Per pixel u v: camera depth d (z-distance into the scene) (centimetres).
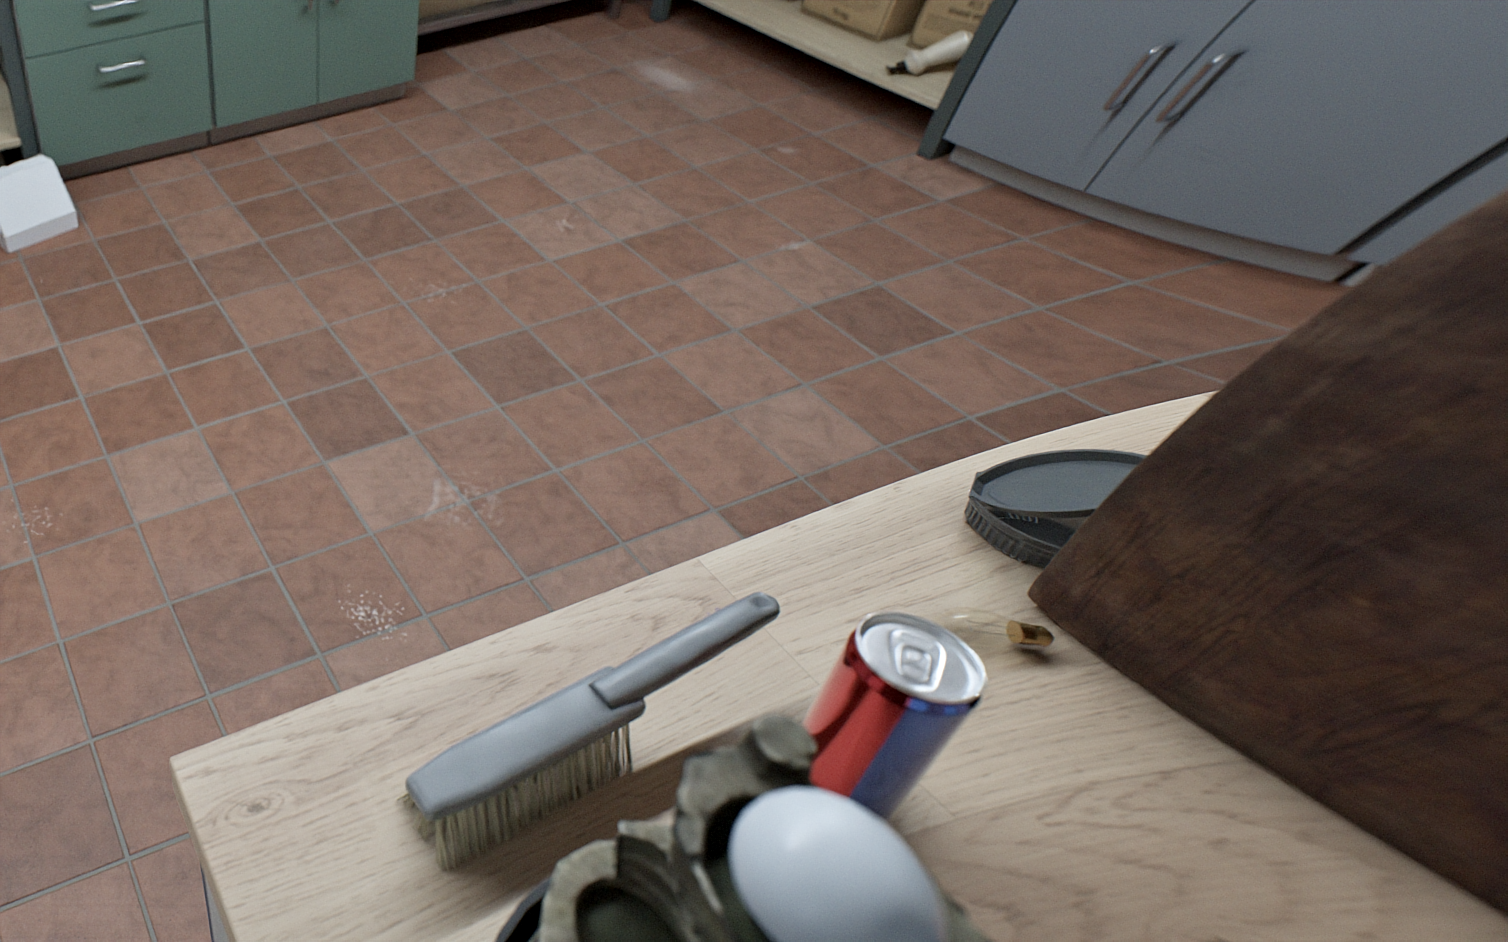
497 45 362.9
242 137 325.5
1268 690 66.1
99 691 177.8
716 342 235.2
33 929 149.1
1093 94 248.7
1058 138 256.0
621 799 66.7
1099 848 64.4
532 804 65.6
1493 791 62.1
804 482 202.2
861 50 306.5
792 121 308.3
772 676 72.6
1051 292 240.3
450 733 71.1
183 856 155.5
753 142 300.6
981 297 240.7
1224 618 66.2
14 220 282.2
